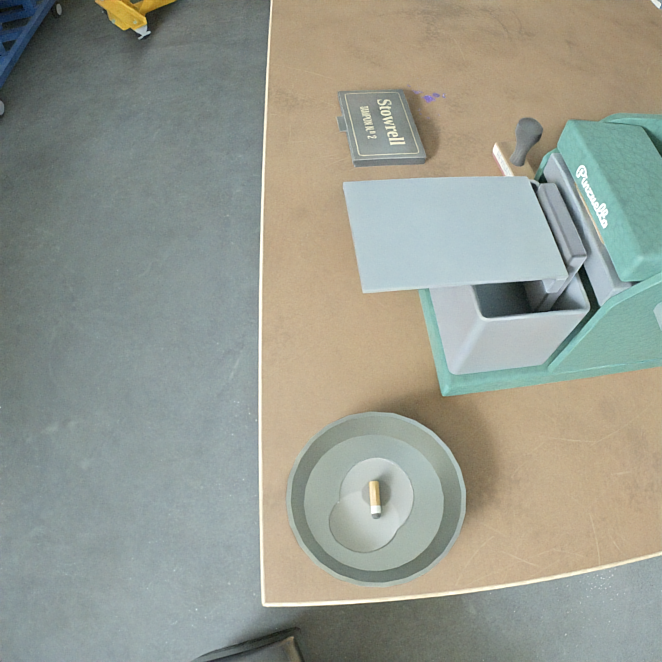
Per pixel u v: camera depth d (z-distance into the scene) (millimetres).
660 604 1051
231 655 761
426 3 656
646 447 375
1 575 1073
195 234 1510
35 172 1645
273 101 540
